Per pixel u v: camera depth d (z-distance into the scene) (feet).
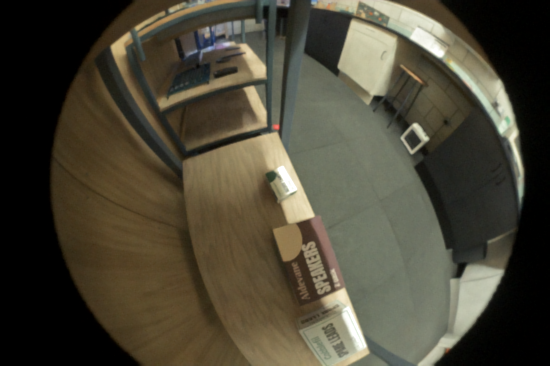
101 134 0.466
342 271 2.210
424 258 2.260
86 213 0.266
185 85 1.483
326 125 3.620
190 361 0.322
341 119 3.798
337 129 3.600
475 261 1.232
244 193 1.717
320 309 1.167
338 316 0.945
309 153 3.187
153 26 0.393
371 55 2.968
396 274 2.145
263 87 4.206
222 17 0.876
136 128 0.886
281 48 6.463
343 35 3.359
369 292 2.009
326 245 1.169
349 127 3.690
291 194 1.660
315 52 5.270
